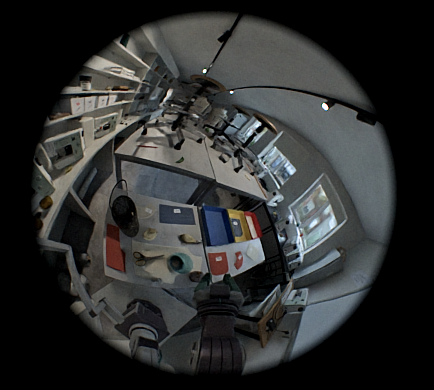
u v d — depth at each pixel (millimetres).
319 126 441
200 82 363
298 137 1486
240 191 801
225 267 586
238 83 1097
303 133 1178
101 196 685
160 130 683
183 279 397
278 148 2143
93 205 505
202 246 619
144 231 453
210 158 821
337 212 565
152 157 464
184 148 698
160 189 1526
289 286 486
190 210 739
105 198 741
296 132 1507
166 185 1644
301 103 408
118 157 336
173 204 689
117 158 337
